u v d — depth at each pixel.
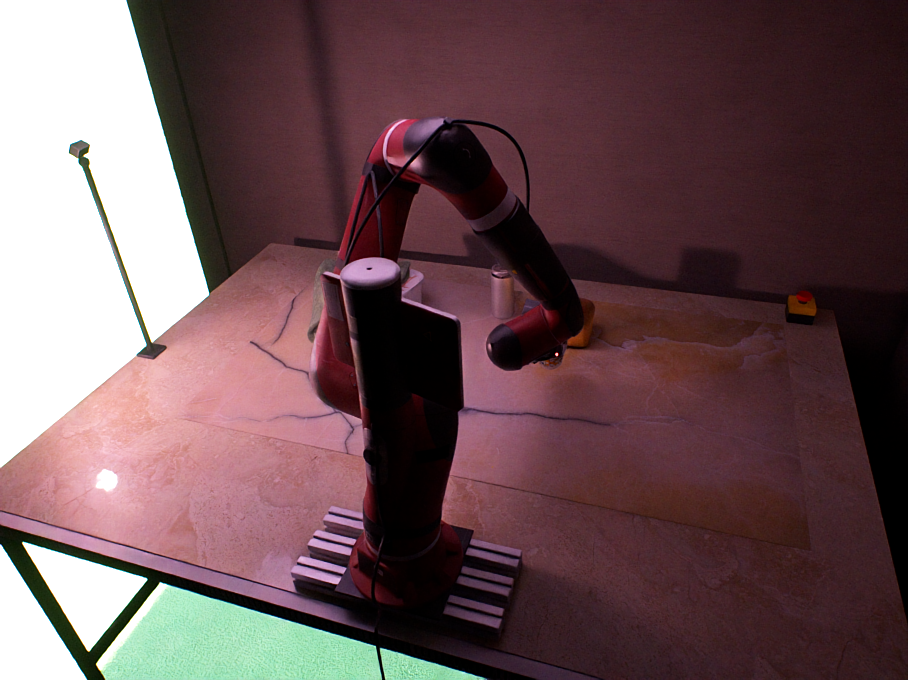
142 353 1.918
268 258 2.405
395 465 1.060
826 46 1.756
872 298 2.074
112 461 1.574
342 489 1.474
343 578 1.230
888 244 1.974
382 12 2.065
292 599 1.255
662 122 1.985
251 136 2.454
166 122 2.525
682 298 2.074
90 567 2.421
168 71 2.402
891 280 2.027
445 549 1.244
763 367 1.770
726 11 1.783
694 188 2.061
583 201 2.194
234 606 2.267
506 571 1.264
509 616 1.205
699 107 1.932
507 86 2.069
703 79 1.889
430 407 1.082
